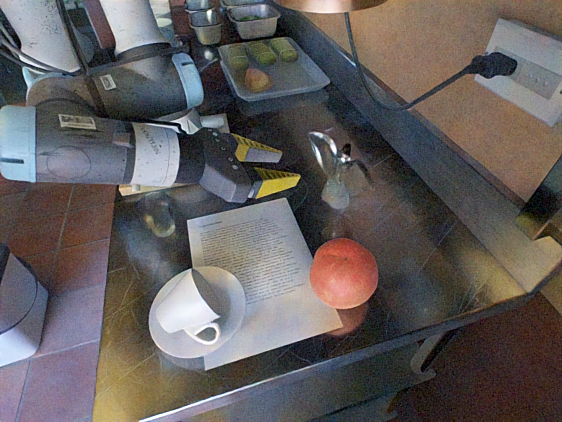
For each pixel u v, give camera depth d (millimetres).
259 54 931
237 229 508
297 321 400
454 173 494
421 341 743
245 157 432
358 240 486
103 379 361
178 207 548
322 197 553
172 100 371
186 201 558
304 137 681
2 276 1180
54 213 1850
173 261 470
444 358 667
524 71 347
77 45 374
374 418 934
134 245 494
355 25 712
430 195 547
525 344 460
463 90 465
